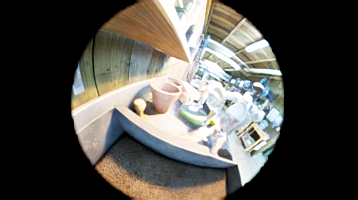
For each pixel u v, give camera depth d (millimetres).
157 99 256
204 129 332
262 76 1323
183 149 93
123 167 69
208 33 1438
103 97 103
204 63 4271
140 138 124
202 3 213
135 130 111
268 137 627
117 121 113
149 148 137
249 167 590
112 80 136
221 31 1050
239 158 870
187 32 165
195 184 82
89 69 56
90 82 69
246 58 1402
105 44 63
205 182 88
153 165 101
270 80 946
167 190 63
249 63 1420
